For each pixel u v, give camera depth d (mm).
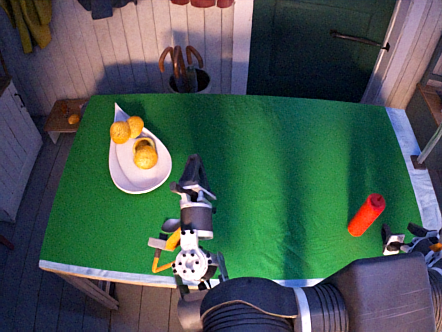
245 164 1004
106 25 1533
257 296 299
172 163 1004
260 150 1035
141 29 1567
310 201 929
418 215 892
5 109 1472
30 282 1426
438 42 1427
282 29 1694
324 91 2055
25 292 1390
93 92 1951
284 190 951
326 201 929
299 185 961
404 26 1391
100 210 906
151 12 1480
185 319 472
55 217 887
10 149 1558
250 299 296
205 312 313
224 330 279
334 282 317
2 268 1452
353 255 828
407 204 917
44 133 2027
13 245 1527
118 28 1555
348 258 823
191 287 798
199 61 1203
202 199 535
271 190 951
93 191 943
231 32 1579
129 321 1358
